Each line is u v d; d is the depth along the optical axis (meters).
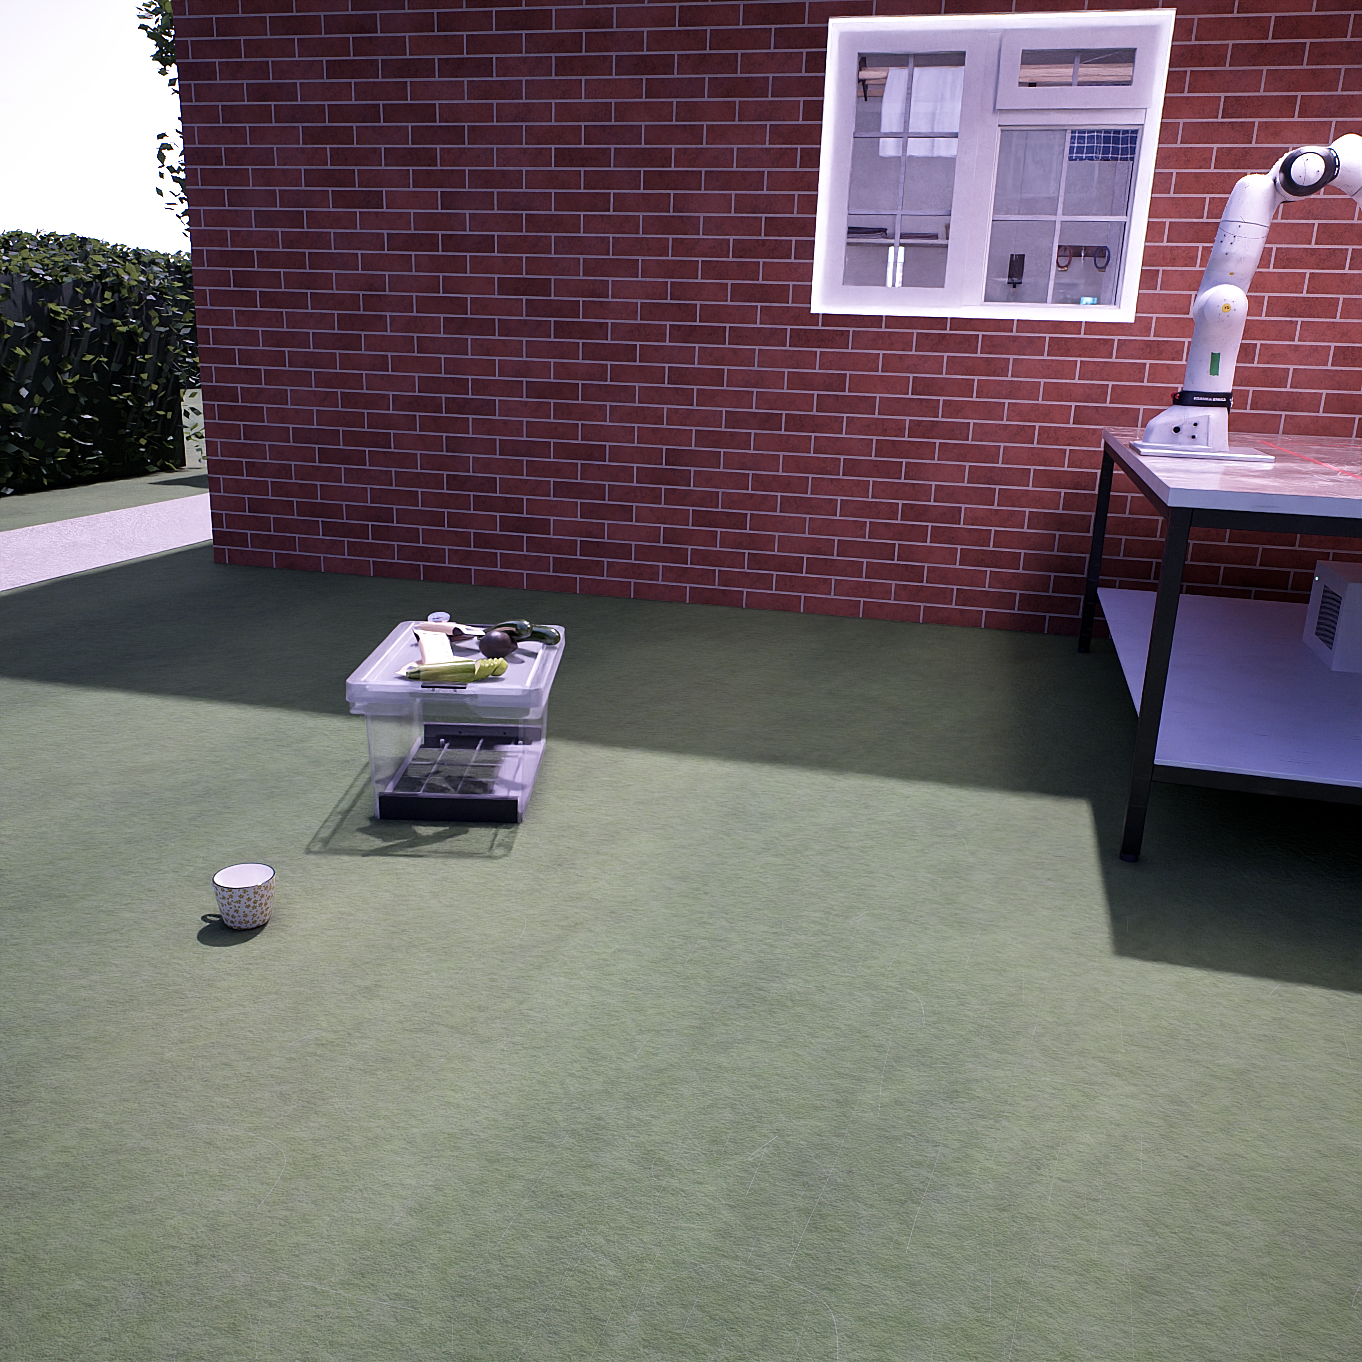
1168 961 2.054
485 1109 1.600
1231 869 2.431
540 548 4.781
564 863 2.350
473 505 4.800
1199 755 2.409
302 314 4.758
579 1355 1.221
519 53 4.302
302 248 4.687
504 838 2.456
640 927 2.106
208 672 3.540
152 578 4.789
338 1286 1.298
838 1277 1.335
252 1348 1.216
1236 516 2.227
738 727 3.209
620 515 4.666
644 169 4.306
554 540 4.758
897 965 2.009
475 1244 1.364
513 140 4.388
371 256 4.629
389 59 4.416
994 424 4.252
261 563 5.097
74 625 4.021
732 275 4.330
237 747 2.926
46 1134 1.522
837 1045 1.774
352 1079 1.654
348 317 4.716
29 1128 1.532
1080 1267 1.362
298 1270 1.318
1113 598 3.914
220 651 3.769
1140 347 4.076
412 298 4.635
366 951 1.993
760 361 4.386
